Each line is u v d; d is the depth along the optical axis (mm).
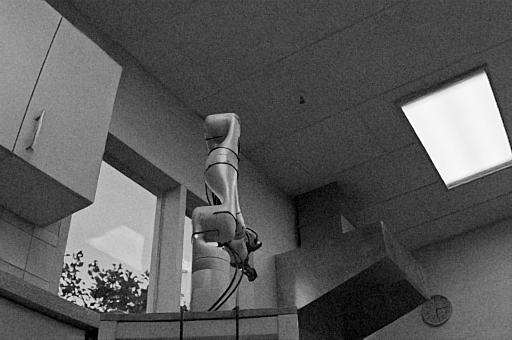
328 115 3284
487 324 4080
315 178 3865
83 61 1938
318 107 3221
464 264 4504
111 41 2712
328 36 2743
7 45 1602
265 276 3252
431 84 3052
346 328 3921
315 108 3228
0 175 1583
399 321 4609
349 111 3255
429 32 2712
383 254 2978
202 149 3151
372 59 2887
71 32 1929
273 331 901
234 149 1427
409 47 2808
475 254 4485
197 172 3008
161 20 2634
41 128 1628
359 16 2633
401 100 3138
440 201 4188
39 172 1575
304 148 3562
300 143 3515
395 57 2872
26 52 1674
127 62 2779
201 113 3247
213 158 1371
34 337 1053
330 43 2790
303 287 3194
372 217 4367
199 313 936
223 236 1193
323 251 3246
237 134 1494
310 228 3815
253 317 926
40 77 1700
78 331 1171
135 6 2543
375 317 3823
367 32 2723
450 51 2825
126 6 2546
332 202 3817
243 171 3517
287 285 3274
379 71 2966
